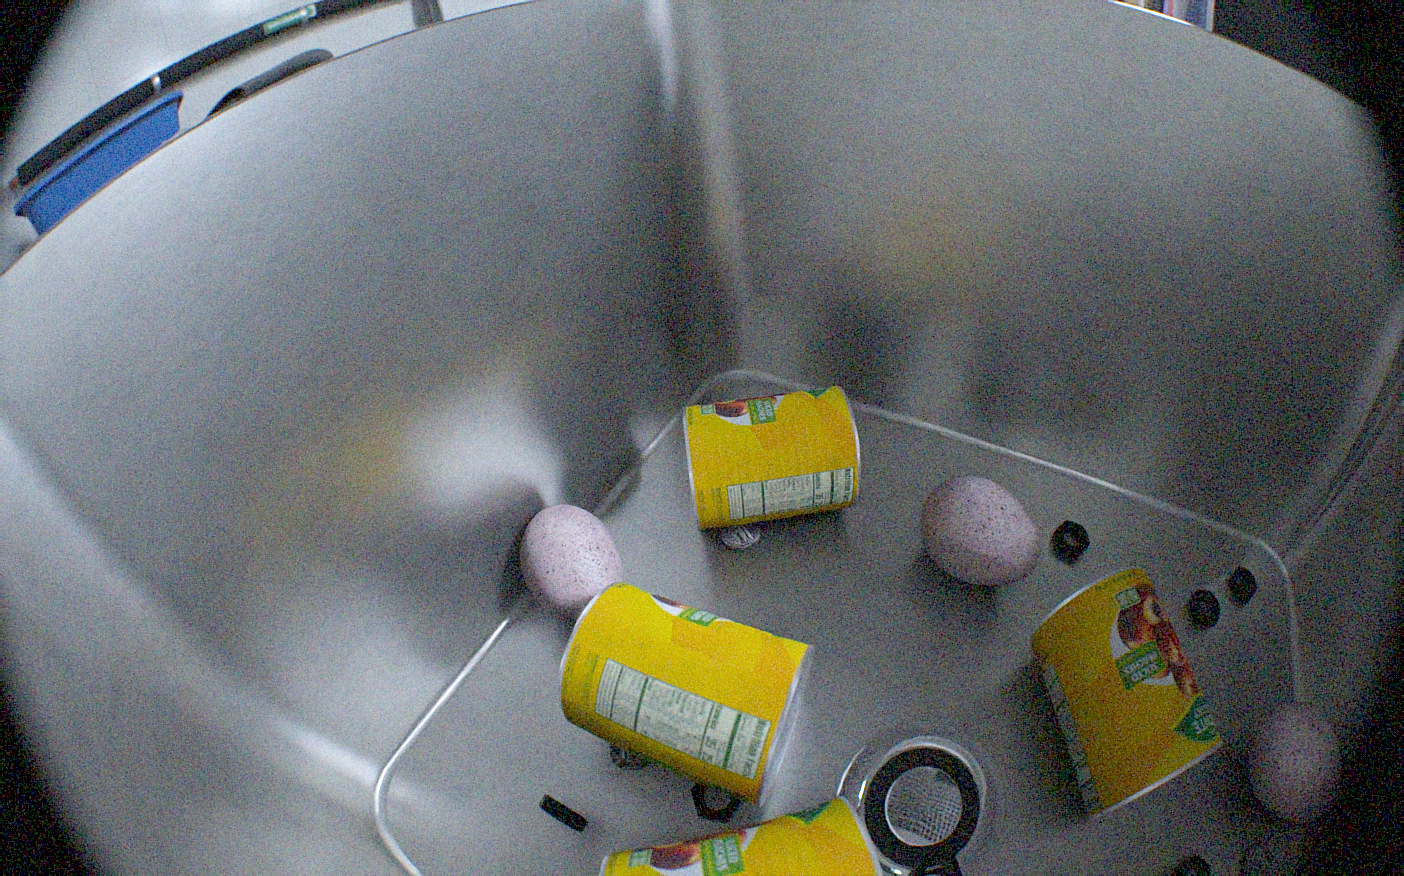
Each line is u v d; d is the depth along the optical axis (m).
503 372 0.280
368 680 0.235
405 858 0.209
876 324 0.377
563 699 0.225
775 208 0.369
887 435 0.399
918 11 0.238
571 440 0.341
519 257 0.269
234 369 0.156
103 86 0.524
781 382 0.457
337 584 0.213
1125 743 0.158
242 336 0.156
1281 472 0.225
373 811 0.224
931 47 0.247
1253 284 0.195
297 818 0.160
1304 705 0.132
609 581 0.291
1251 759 0.148
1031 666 0.251
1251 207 0.176
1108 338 0.278
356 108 0.170
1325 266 0.153
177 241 0.124
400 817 0.227
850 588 0.311
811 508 0.324
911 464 0.375
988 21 0.220
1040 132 0.240
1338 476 0.180
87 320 0.098
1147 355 0.265
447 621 0.279
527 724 0.270
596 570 0.288
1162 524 0.293
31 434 0.083
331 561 0.209
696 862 0.162
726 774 0.195
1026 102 0.235
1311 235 0.153
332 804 0.196
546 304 0.295
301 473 0.190
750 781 0.190
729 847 0.167
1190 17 1.421
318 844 0.156
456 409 0.258
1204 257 0.211
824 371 0.428
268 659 0.182
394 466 0.232
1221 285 0.211
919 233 0.320
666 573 0.336
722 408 0.328
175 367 0.134
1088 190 0.240
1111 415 0.302
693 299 0.422
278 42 0.877
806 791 0.229
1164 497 0.301
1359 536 0.151
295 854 0.133
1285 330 0.190
